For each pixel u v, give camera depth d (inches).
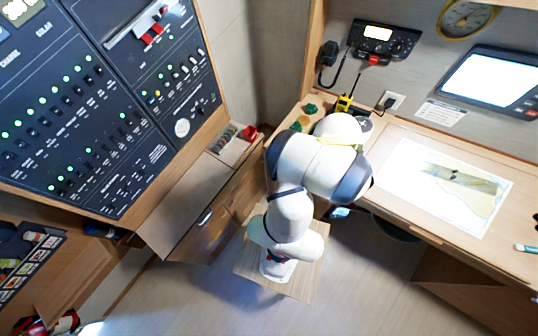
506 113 30.11
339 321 56.59
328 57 39.46
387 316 54.73
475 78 29.26
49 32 17.85
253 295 63.63
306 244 24.69
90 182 28.21
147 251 69.38
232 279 66.69
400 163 38.07
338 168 15.17
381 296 56.56
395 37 31.41
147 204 39.77
